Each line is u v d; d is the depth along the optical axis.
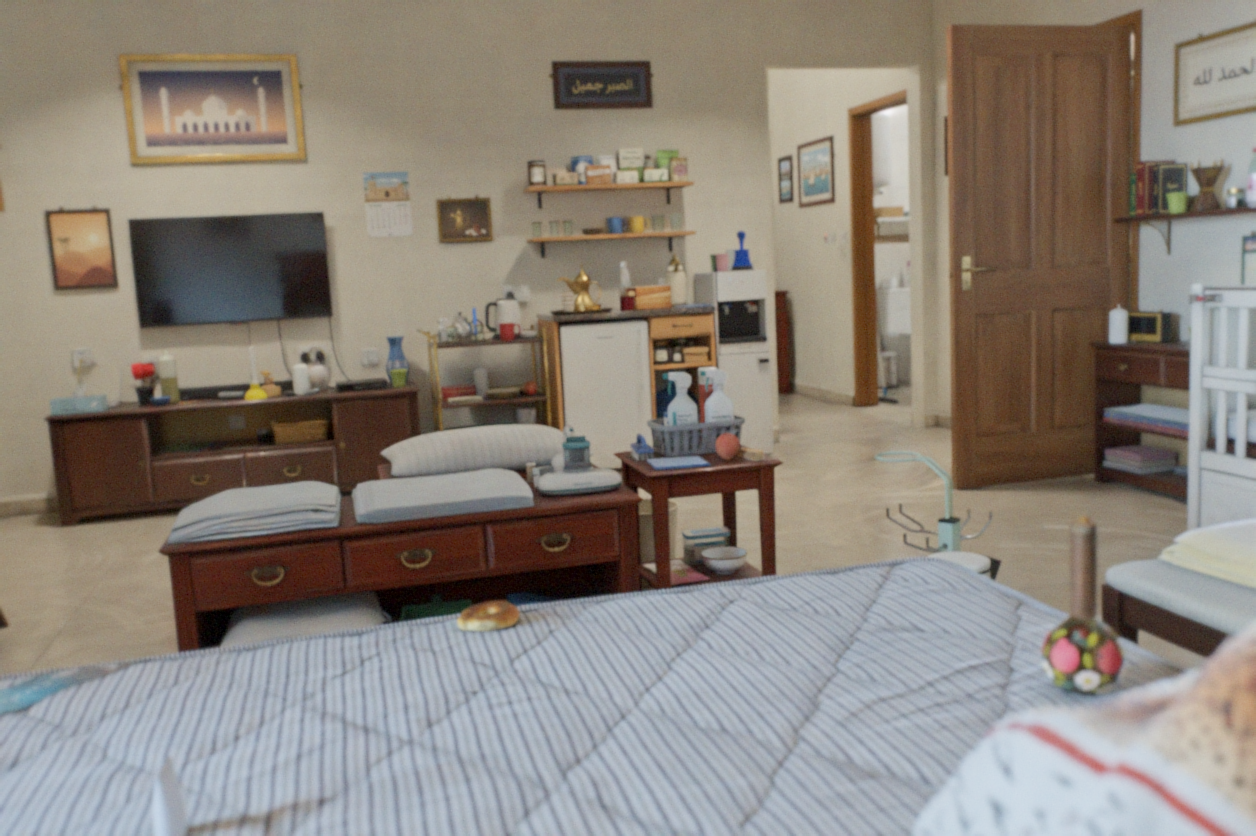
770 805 1.244
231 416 5.847
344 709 1.592
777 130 9.033
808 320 8.758
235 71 5.639
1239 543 2.080
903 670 1.607
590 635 1.830
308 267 5.799
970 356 4.997
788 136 8.830
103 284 5.588
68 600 4.020
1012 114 4.910
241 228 5.690
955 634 1.767
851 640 1.768
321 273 5.820
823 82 8.135
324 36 5.741
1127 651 1.652
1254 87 4.376
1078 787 0.846
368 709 1.578
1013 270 5.006
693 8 6.233
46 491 5.655
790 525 4.582
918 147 6.723
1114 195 5.093
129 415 5.313
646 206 6.300
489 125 6.016
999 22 5.986
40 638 3.588
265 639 2.933
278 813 1.277
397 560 2.978
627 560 3.157
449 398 5.757
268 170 5.748
